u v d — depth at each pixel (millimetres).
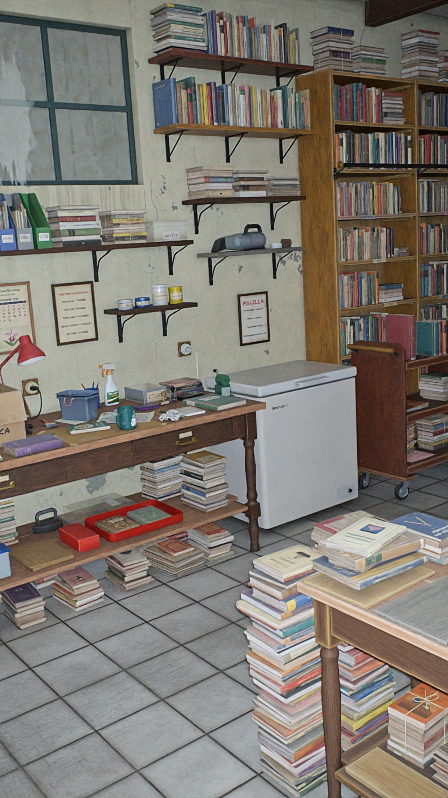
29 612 3554
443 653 1775
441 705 2261
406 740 2245
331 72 4724
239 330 4925
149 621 3545
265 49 4541
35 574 3489
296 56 4698
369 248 5152
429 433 5238
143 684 3040
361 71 4980
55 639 3433
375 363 4890
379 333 5326
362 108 4962
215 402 4075
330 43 4793
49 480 3451
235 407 4044
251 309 4960
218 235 4744
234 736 2688
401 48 5385
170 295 4440
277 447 4428
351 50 4896
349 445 4797
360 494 5082
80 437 3598
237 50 4413
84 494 4393
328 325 5091
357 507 4846
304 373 4613
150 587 3895
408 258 5379
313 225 5046
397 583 2086
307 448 4576
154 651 3281
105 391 4263
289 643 2304
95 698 2965
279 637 2295
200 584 3894
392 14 5088
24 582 3448
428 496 4966
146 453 3749
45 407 4181
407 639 1858
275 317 5107
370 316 5239
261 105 4573
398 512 4718
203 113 4335
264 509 4443
